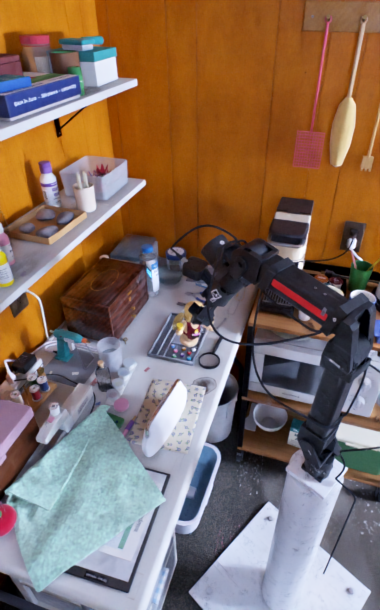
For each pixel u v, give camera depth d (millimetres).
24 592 1173
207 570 1471
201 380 1215
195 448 1034
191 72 1334
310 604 1390
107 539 851
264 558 1502
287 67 1247
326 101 1269
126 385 1198
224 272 852
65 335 1203
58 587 795
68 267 1428
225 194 1543
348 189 1401
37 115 836
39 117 839
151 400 1153
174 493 941
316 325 1325
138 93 1423
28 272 922
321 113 1292
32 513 899
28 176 1155
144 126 1484
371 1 1090
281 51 1228
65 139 1284
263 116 1347
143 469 977
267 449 1738
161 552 845
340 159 1300
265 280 775
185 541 1560
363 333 755
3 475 919
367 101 1237
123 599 777
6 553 840
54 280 1363
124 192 1292
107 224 1637
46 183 1138
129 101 1448
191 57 1309
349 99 1206
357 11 1110
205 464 1773
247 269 799
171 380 1214
